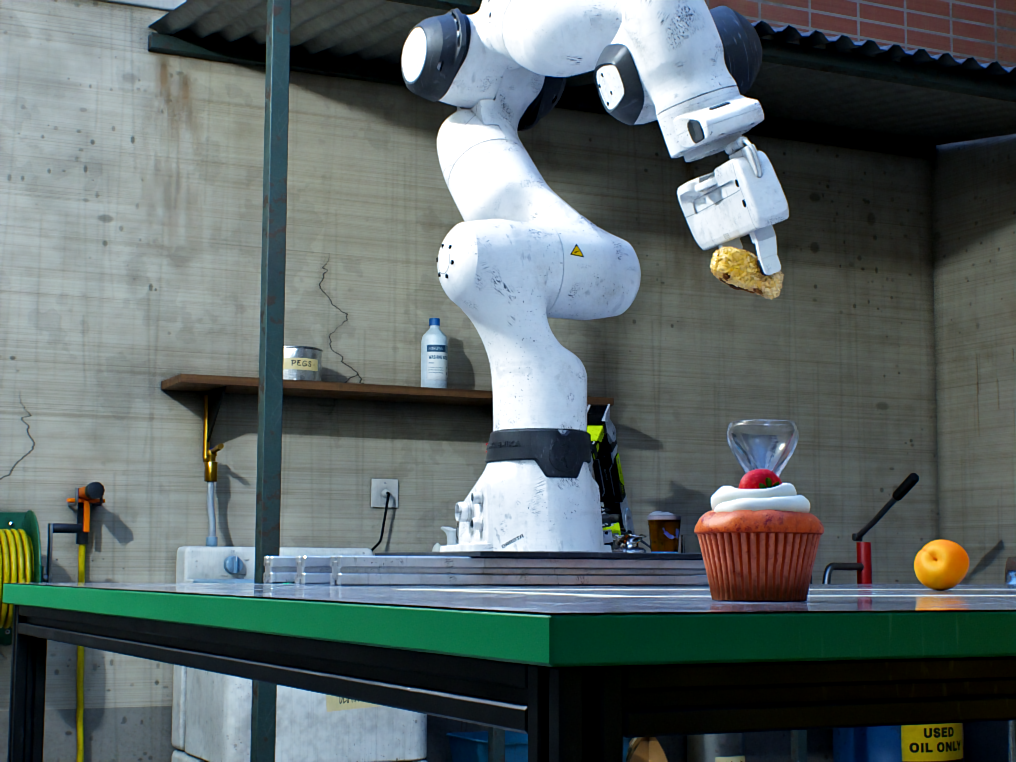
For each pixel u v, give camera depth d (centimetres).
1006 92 427.7
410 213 467.0
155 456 429.4
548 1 195.9
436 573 176.7
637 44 172.1
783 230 521.6
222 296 441.2
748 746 497.8
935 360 542.5
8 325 416.6
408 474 459.1
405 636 82.9
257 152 449.3
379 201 463.3
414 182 468.5
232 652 113.2
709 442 502.2
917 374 538.9
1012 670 81.5
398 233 464.9
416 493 459.6
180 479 431.6
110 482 423.8
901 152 540.3
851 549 520.9
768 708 75.0
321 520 447.0
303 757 382.8
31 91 424.8
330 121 459.3
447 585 178.0
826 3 676.6
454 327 469.5
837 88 456.2
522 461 191.7
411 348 463.2
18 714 176.9
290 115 454.4
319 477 448.0
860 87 456.7
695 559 190.6
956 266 535.8
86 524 412.8
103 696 417.8
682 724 72.9
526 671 73.4
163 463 430.1
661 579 188.3
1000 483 512.5
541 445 191.1
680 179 506.9
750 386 510.6
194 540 431.6
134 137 435.1
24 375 417.1
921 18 697.4
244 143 448.0
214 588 141.9
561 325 484.3
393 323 461.6
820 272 526.1
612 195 496.0
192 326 436.9
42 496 416.2
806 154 528.3
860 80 444.9
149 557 426.2
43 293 421.1
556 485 191.1
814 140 525.8
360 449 453.8
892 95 467.8
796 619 74.9
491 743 403.8
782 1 667.1
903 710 78.3
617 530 428.0
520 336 192.4
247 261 445.1
